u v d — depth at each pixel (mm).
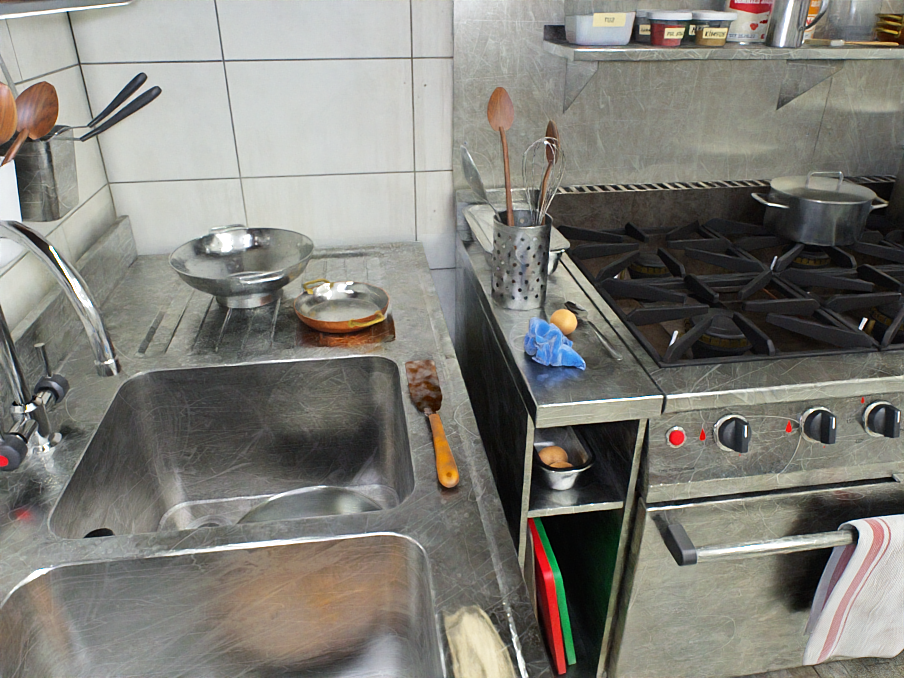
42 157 968
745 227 1591
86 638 778
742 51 1318
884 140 1701
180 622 790
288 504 1117
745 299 1759
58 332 1111
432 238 1658
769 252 1718
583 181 1638
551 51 1412
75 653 778
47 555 739
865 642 1224
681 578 1179
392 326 1235
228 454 1186
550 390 986
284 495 1113
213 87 1425
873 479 1151
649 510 1087
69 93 1310
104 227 1450
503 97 1199
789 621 1287
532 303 1222
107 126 974
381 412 1188
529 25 1452
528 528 1259
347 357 1134
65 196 1040
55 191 1004
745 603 1240
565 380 1011
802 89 1519
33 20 1173
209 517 1185
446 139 1549
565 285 1325
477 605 683
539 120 1552
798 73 1528
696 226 1625
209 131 1466
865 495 1147
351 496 1120
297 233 1420
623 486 1128
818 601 1232
